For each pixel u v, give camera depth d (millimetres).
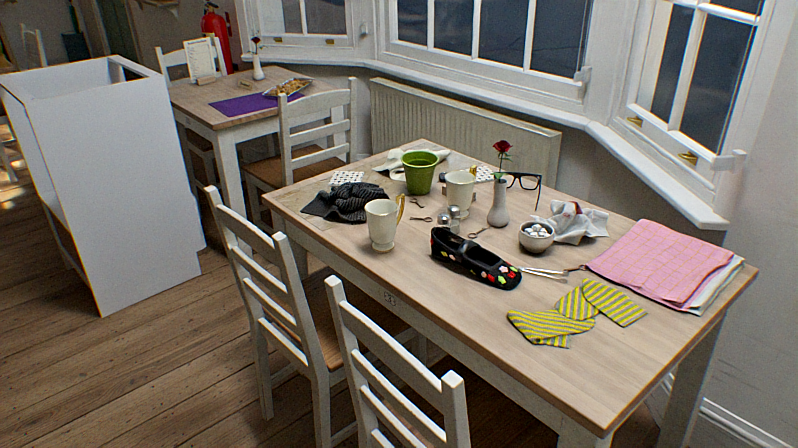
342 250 1444
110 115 2123
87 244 2232
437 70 2718
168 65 3002
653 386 1050
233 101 2570
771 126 1302
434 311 1218
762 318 1471
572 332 1141
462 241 1469
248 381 2047
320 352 1434
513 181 1717
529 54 2356
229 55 3280
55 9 5630
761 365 1516
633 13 1848
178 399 1979
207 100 2600
